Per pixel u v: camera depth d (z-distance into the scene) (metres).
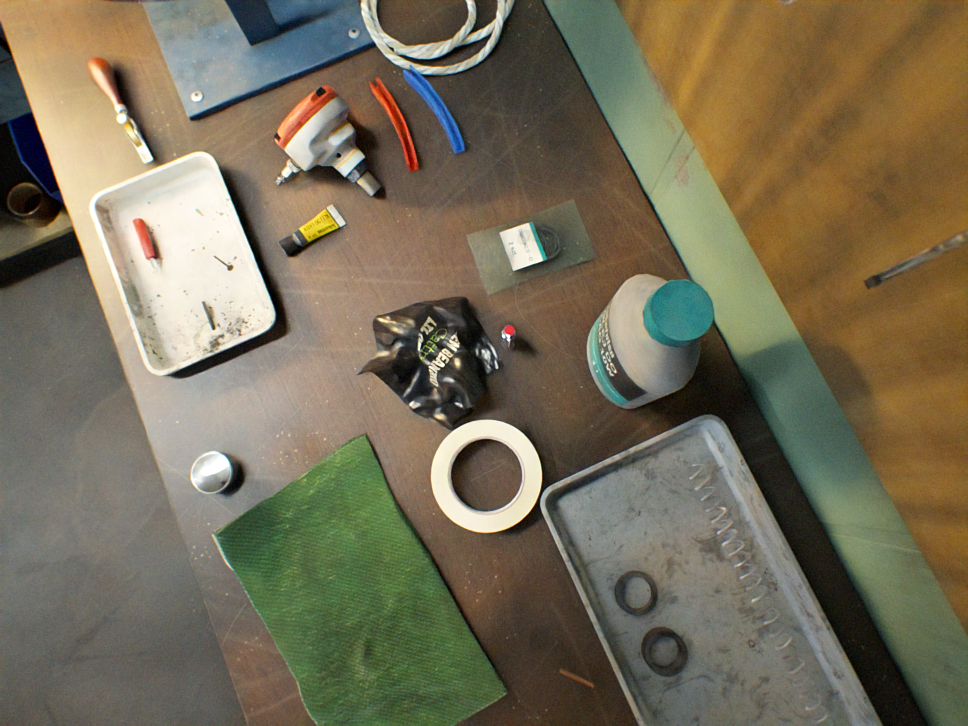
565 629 0.623
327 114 0.634
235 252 0.696
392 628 0.619
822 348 0.478
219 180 0.685
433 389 0.647
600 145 0.715
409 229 0.700
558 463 0.652
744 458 0.651
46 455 1.504
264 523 0.631
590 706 0.610
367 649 0.614
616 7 0.594
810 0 0.347
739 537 0.636
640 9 0.519
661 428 0.658
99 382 1.534
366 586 0.629
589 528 0.639
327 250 0.696
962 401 0.366
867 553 0.580
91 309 1.567
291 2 0.741
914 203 0.338
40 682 1.413
